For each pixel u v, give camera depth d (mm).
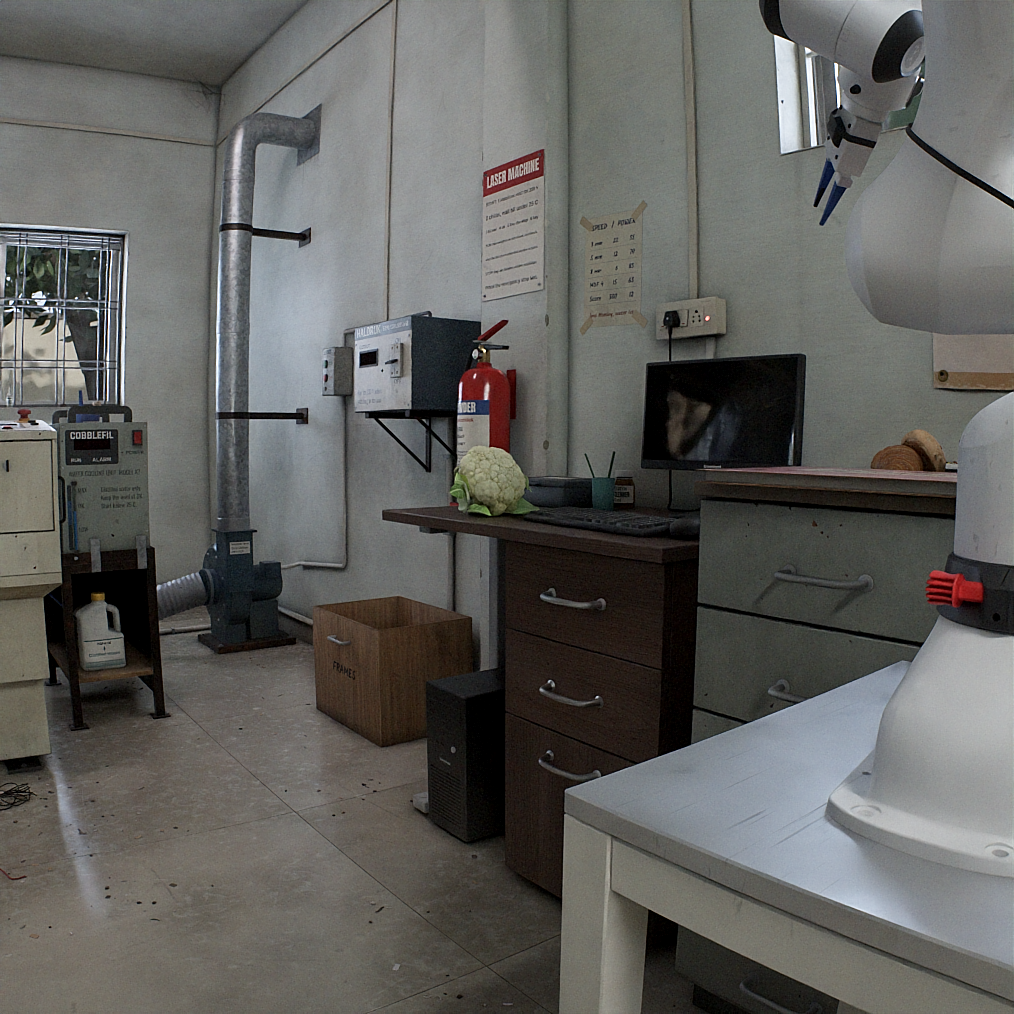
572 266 2297
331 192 3427
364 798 2109
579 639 1496
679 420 1804
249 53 4160
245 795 2088
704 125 1903
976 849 372
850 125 919
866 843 409
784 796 477
